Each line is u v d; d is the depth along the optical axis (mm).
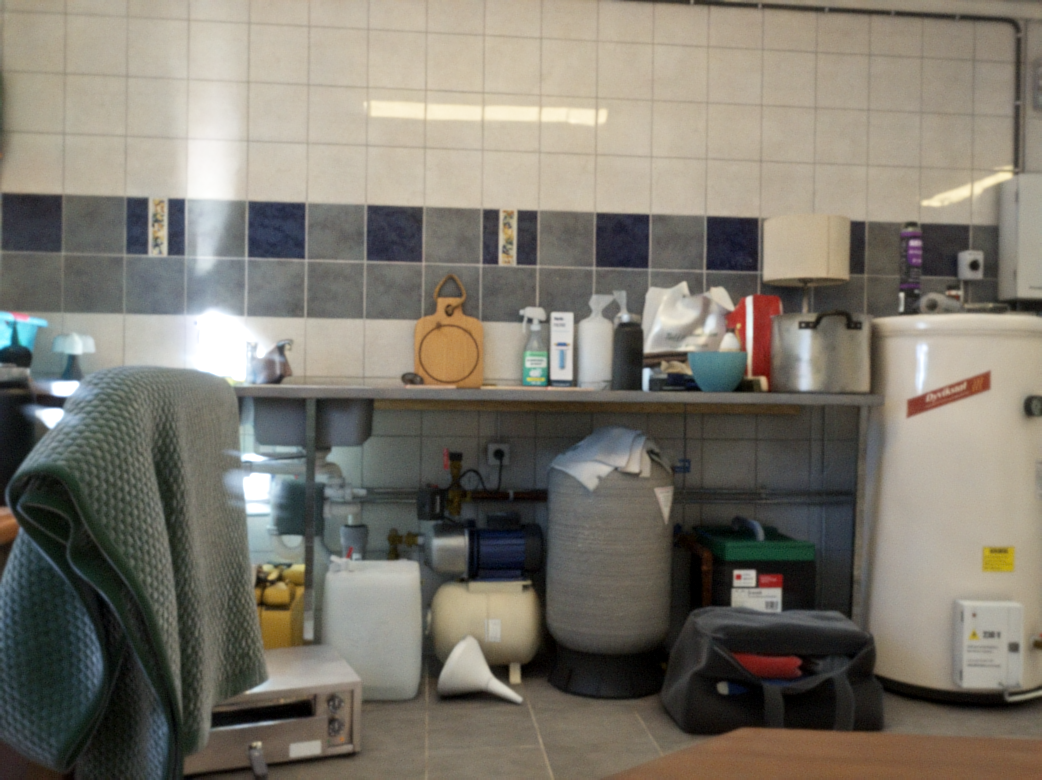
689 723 2589
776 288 3455
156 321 3240
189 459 1095
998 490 2816
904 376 2914
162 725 919
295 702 2360
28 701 943
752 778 764
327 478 3037
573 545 2899
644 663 2930
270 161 3273
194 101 3247
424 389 2725
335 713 2388
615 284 3396
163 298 3242
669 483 2954
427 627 3048
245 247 3267
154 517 919
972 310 3394
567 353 3279
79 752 951
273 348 3095
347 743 2401
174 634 914
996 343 2813
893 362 2943
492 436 3358
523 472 3369
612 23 3387
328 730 2370
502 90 3350
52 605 956
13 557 968
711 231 3429
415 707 2780
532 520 3373
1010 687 2731
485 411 3354
